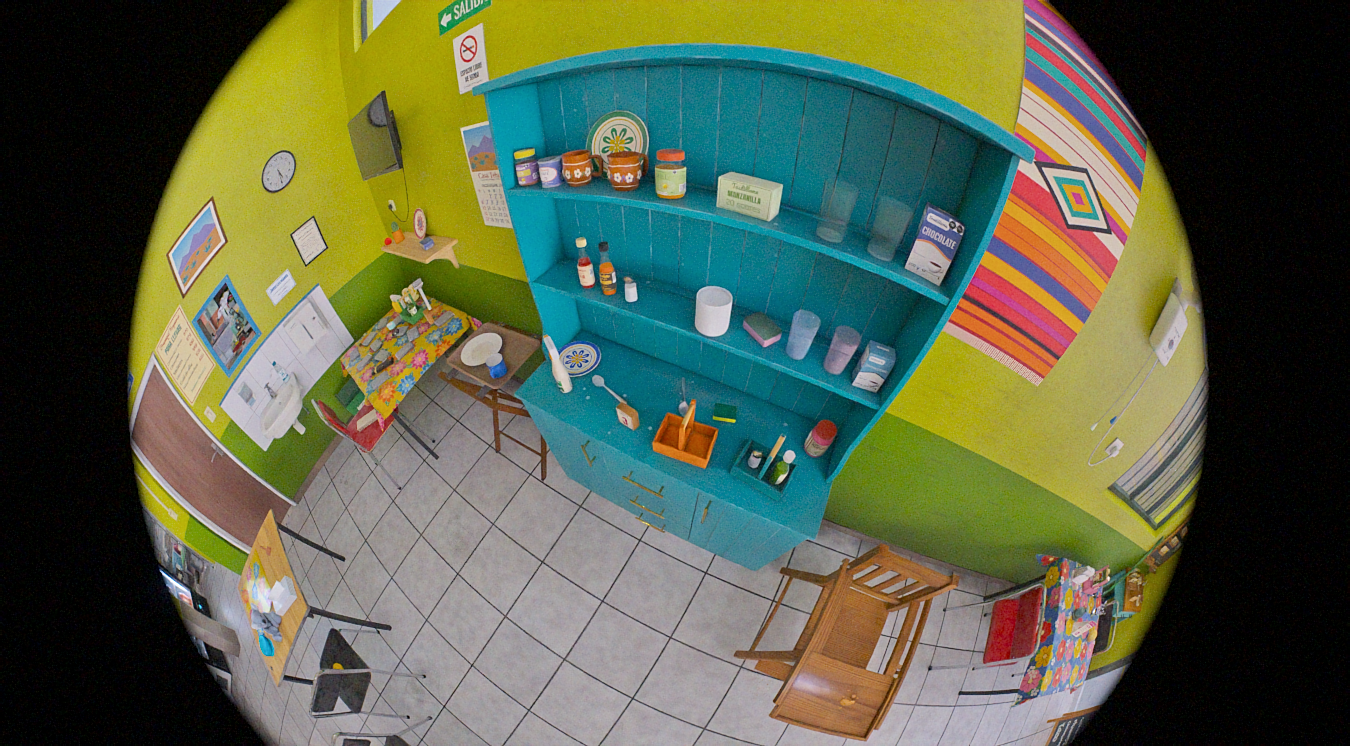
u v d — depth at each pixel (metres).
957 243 0.422
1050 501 0.709
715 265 0.918
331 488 1.724
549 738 0.958
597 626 1.409
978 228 0.374
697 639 1.372
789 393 1.134
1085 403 0.449
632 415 1.086
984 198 0.345
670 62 0.472
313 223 1.228
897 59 0.318
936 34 0.217
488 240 1.354
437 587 1.439
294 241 1.129
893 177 0.509
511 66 0.648
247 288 0.858
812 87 0.454
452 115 0.863
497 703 1.051
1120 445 0.345
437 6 0.425
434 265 1.812
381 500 1.740
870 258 0.538
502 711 1.024
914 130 0.408
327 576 1.272
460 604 1.399
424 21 0.481
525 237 0.966
